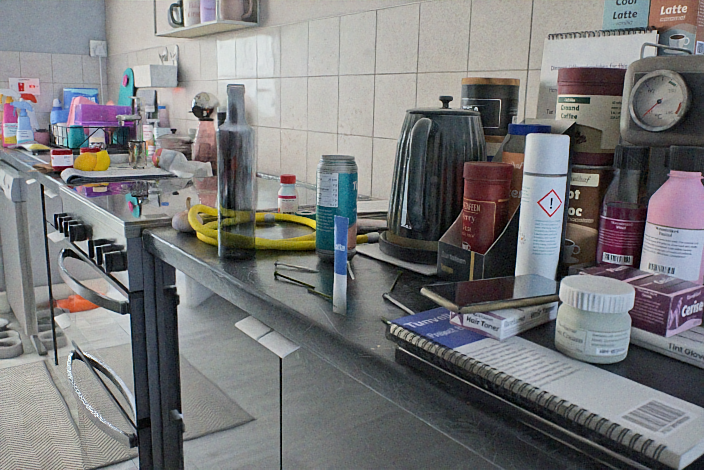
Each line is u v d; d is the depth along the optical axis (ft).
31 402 7.615
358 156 5.265
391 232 3.308
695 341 1.758
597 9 3.362
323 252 3.178
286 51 6.031
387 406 2.111
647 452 1.338
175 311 3.750
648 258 2.155
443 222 3.119
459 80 4.243
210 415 3.464
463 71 4.209
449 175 3.090
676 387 1.579
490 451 1.650
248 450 3.092
